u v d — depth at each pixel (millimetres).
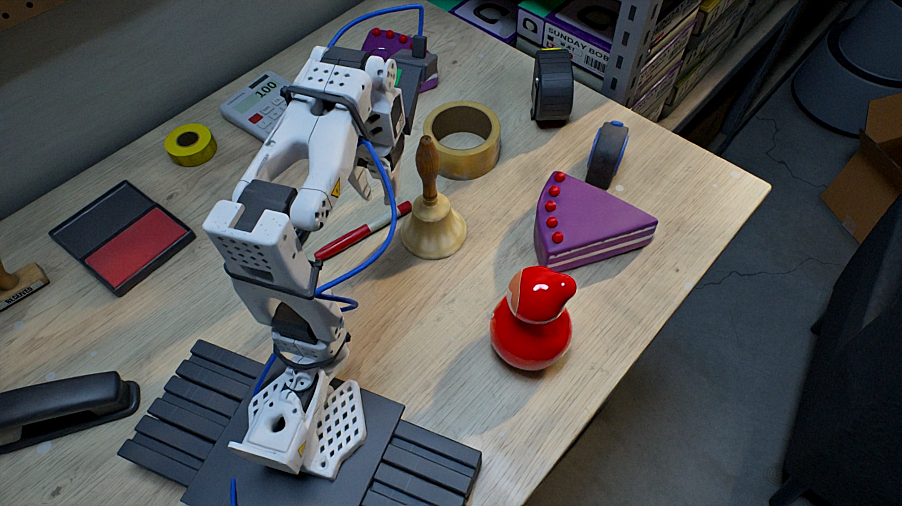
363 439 519
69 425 576
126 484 552
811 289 1651
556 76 742
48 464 564
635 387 1502
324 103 434
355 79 415
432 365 611
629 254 683
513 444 564
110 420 582
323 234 708
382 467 515
